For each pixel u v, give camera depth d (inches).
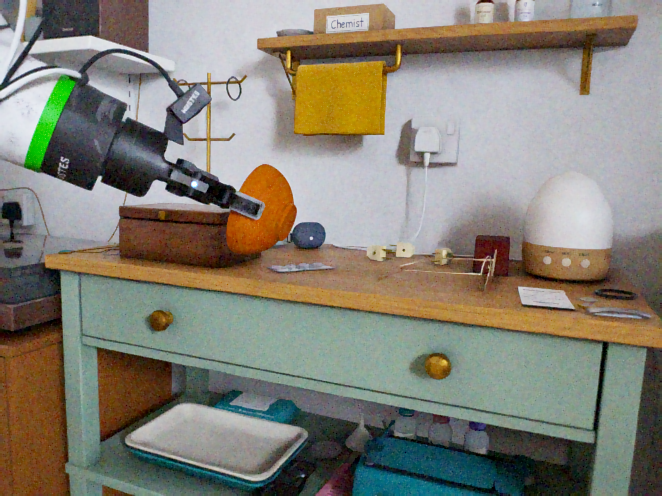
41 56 41.93
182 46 47.67
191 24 47.08
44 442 37.58
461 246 40.40
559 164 37.23
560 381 23.39
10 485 36.31
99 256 33.40
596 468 23.13
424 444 32.55
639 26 34.47
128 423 45.52
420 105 40.39
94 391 35.45
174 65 47.53
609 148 35.94
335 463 36.91
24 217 55.64
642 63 34.65
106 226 53.28
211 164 47.87
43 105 19.30
